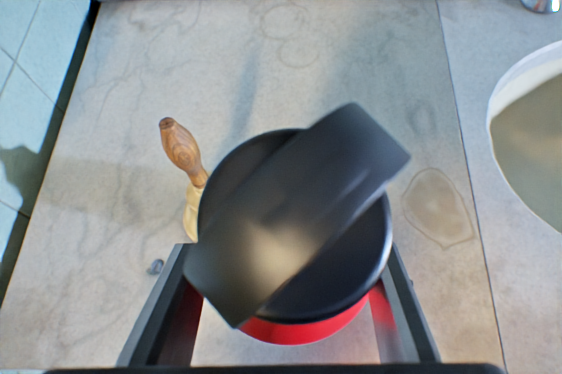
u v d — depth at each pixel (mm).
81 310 406
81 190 468
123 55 558
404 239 406
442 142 450
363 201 65
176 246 141
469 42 509
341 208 64
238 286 69
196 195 383
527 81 541
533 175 593
